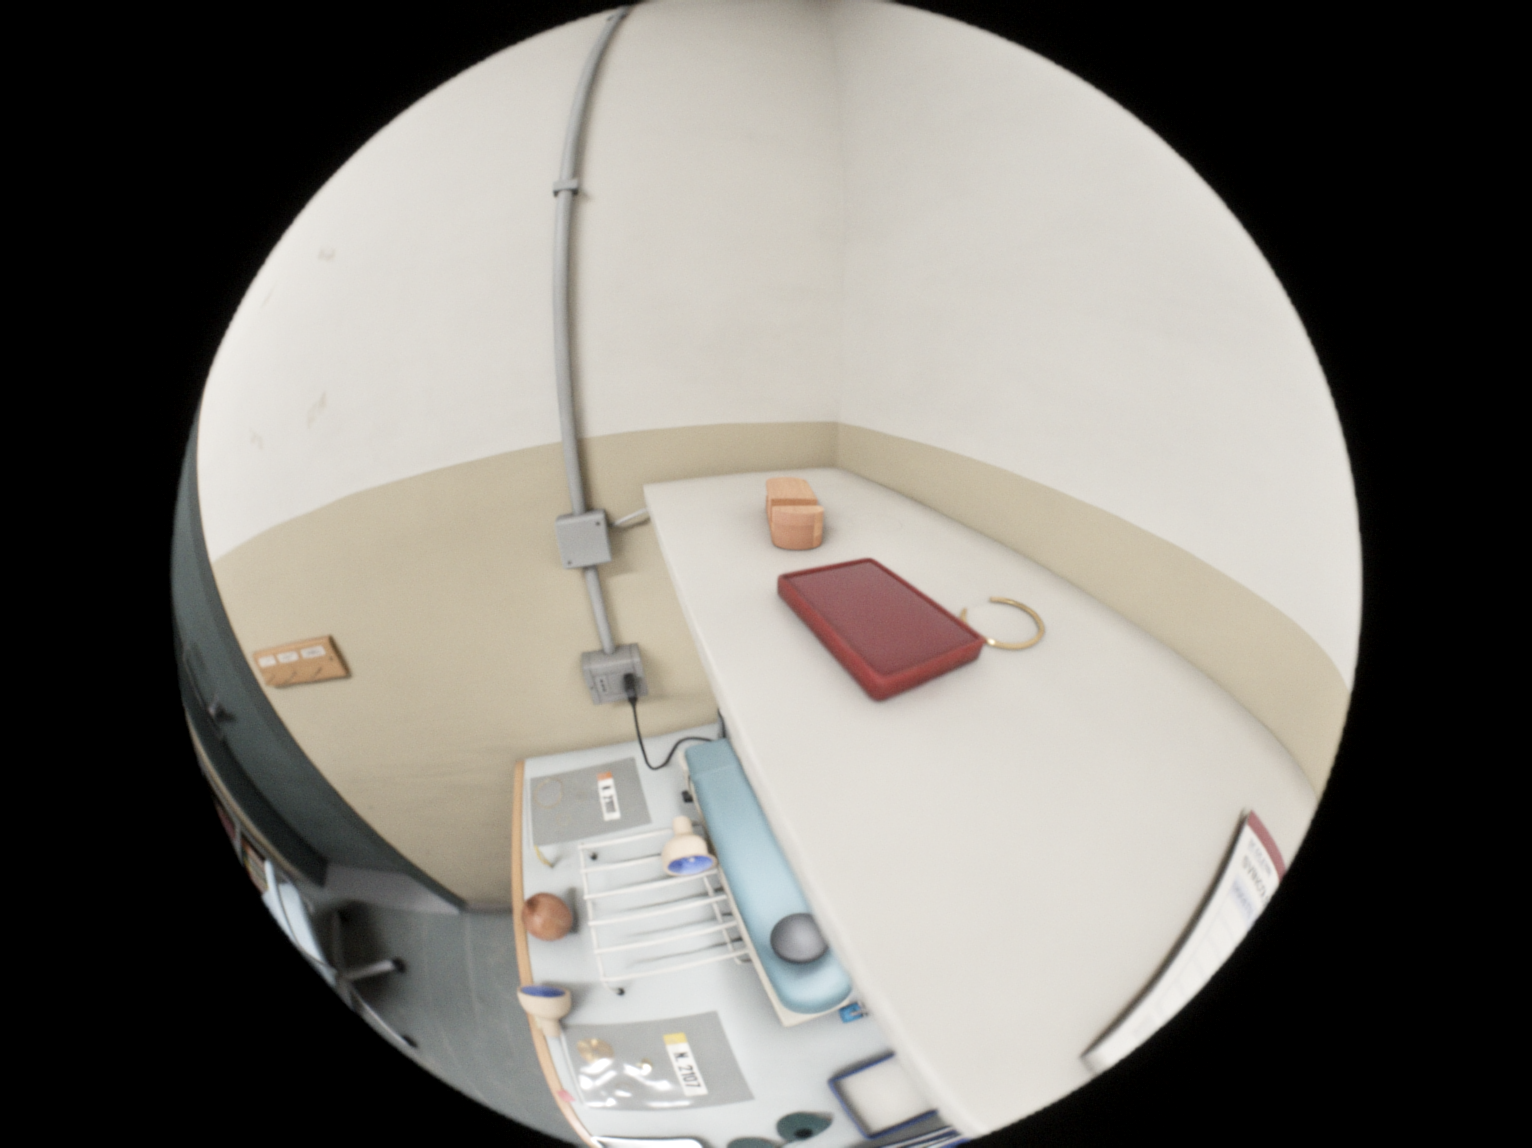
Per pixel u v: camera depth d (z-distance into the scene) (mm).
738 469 561
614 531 535
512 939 816
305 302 165
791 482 384
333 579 369
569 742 672
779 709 168
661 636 642
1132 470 202
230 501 194
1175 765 108
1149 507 195
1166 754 115
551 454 454
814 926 246
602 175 291
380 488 364
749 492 462
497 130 180
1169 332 135
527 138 212
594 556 504
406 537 409
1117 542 227
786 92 270
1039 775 125
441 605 471
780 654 202
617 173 296
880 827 116
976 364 318
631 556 561
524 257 317
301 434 261
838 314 496
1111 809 102
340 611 391
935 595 254
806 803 126
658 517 386
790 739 153
